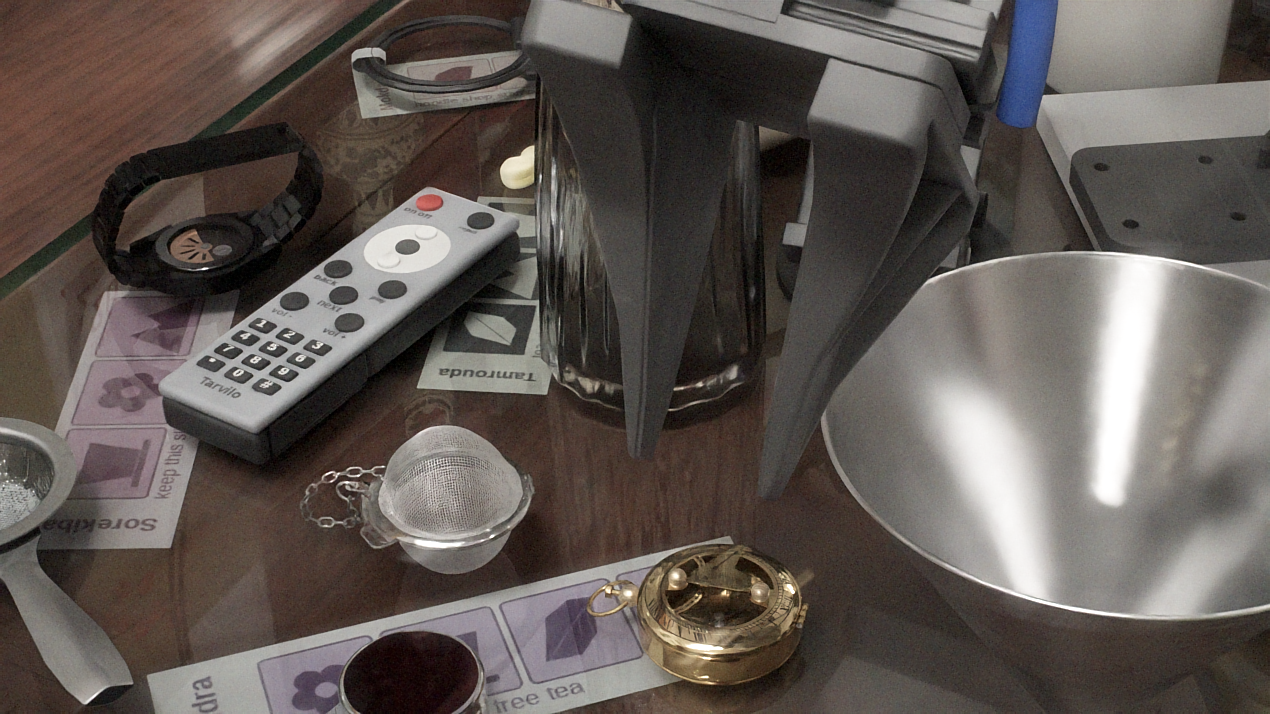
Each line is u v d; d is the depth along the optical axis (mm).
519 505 681
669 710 661
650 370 468
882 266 460
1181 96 895
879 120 387
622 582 682
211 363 751
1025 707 660
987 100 462
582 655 680
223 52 1334
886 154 393
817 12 398
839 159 403
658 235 449
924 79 385
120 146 1246
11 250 1161
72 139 1253
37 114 1277
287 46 1338
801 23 391
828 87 389
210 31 1356
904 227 460
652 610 656
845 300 435
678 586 662
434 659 647
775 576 666
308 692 669
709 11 394
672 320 477
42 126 1265
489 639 686
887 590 703
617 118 420
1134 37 893
